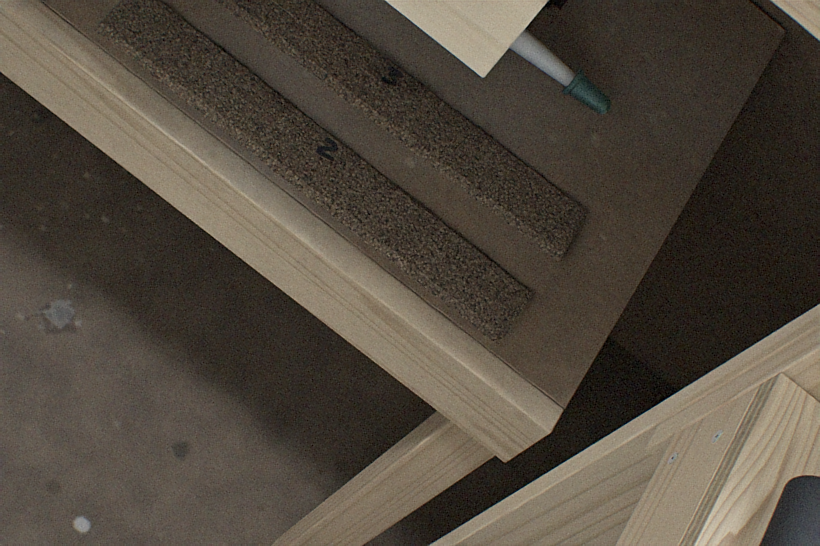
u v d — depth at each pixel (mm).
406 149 937
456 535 987
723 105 1049
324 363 1481
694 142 1026
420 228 913
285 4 939
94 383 1387
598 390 1585
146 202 1476
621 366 1607
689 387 750
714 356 1429
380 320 906
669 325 1431
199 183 900
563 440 1547
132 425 1385
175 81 890
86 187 1458
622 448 794
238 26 926
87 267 1428
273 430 1434
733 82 1061
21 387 1361
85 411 1374
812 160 1185
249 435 1424
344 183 906
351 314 918
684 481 661
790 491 600
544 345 920
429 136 941
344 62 939
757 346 698
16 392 1357
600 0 1044
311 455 1439
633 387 1603
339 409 1468
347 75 936
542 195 956
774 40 1091
